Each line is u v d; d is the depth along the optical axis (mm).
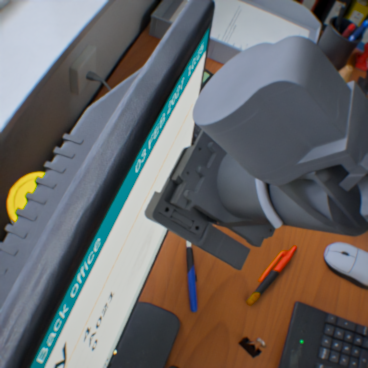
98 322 314
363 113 207
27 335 179
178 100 310
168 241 641
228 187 294
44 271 194
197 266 630
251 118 191
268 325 605
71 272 206
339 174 215
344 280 661
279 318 613
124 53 844
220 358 571
